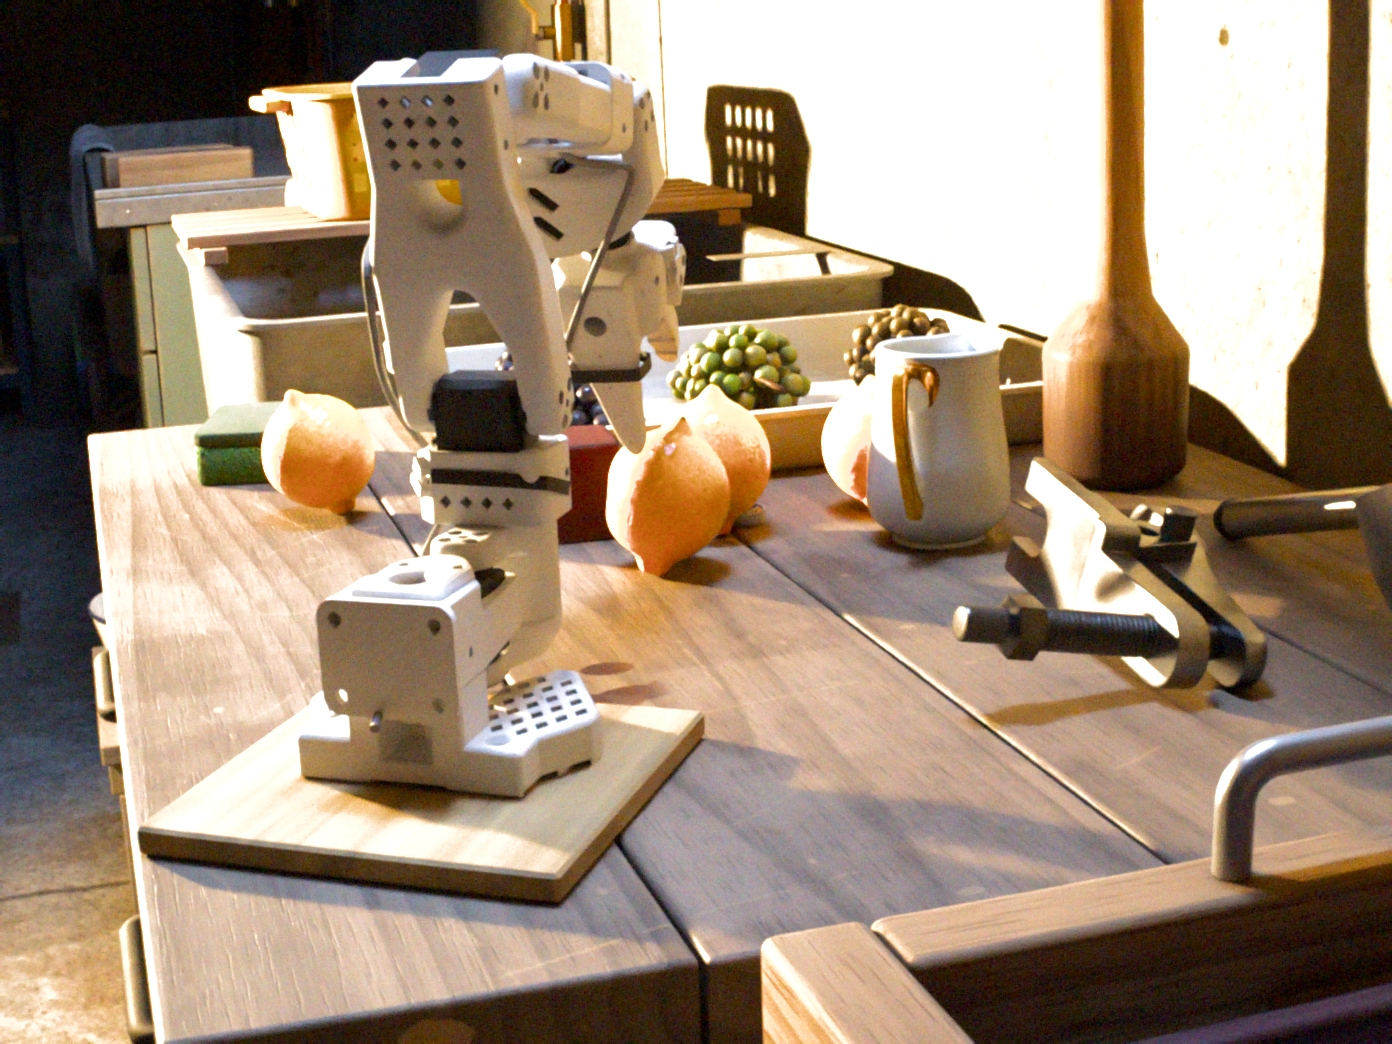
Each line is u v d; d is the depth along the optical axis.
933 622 0.911
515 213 0.713
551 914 0.637
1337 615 0.895
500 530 0.761
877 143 1.696
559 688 0.759
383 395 1.478
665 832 0.696
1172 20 1.224
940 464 1.001
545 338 0.736
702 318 1.533
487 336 1.489
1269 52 1.127
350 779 0.721
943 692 0.827
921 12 1.579
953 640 0.885
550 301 0.738
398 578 0.714
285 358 1.451
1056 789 0.718
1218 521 1.015
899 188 1.662
